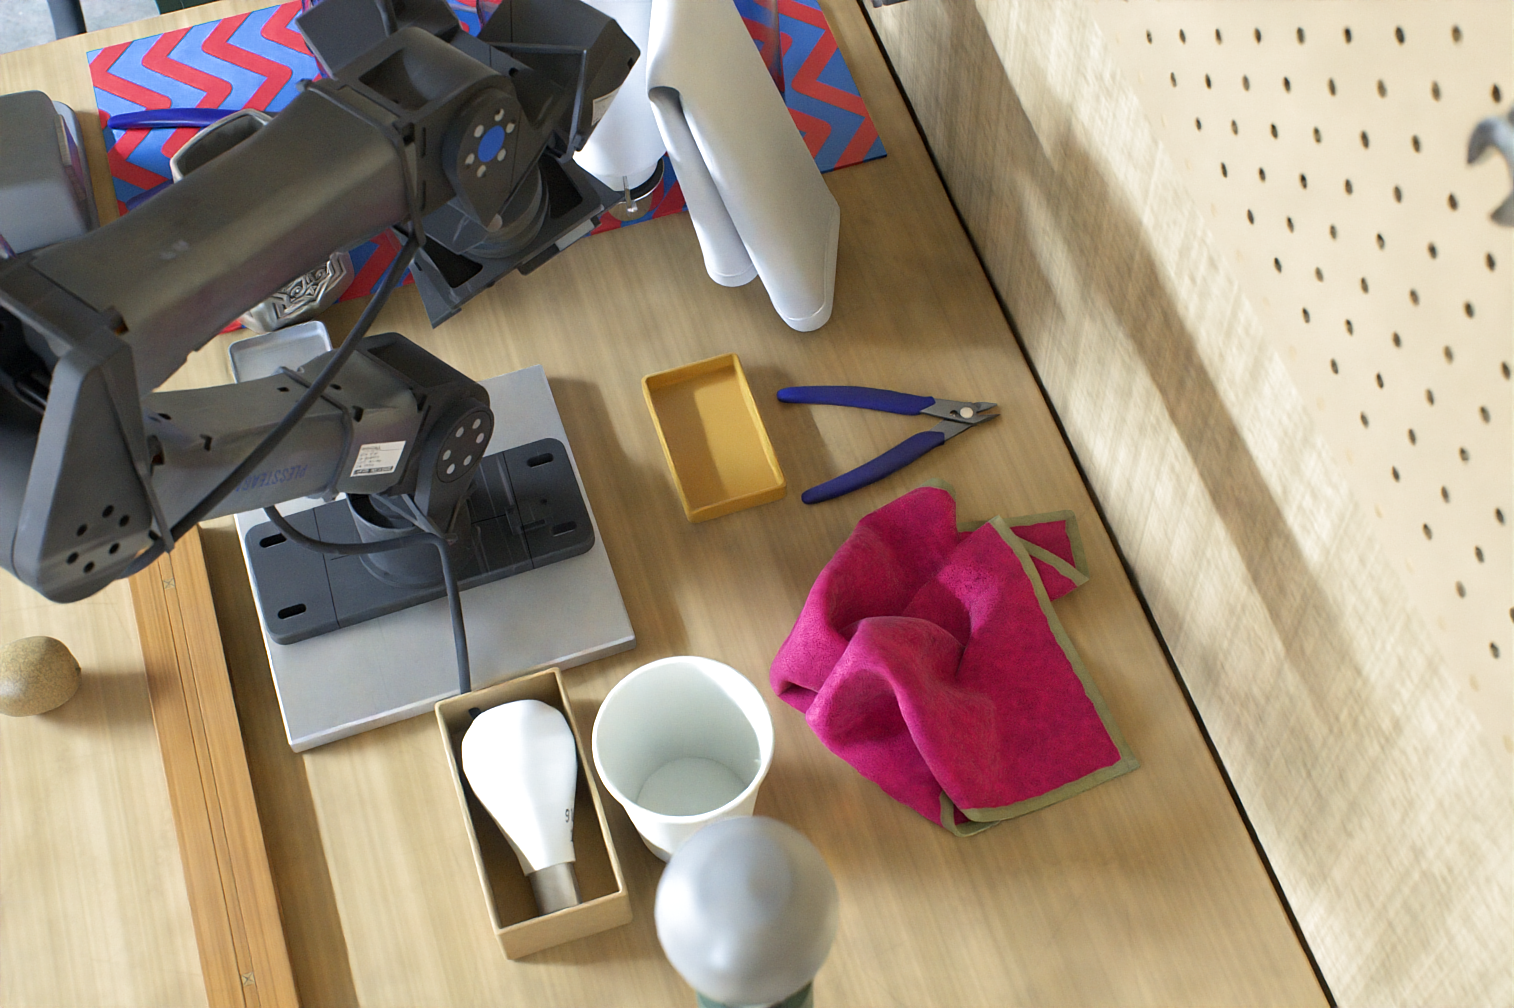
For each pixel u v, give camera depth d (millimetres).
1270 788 1065
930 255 1302
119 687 1161
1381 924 970
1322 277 790
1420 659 848
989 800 1104
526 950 1071
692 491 1215
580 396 1253
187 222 860
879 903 1087
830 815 1113
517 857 1102
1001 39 1149
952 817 1099
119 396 811
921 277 1293
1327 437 821
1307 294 802
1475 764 826
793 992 672
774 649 1164
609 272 1300
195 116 1358
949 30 1240
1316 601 937
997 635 1145
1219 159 848
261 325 1266
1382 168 715
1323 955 1058
